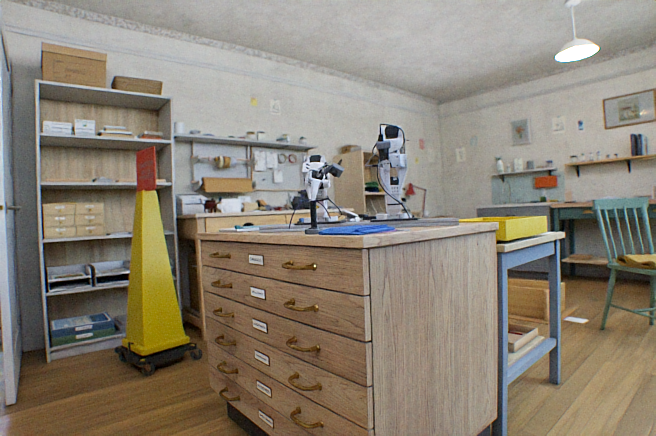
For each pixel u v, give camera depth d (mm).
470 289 1101
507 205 4310
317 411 961
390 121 4882
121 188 2774
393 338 872
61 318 2525
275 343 1107
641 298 2998
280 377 1095
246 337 1250
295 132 3911
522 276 4276
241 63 3525
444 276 1012
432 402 971
